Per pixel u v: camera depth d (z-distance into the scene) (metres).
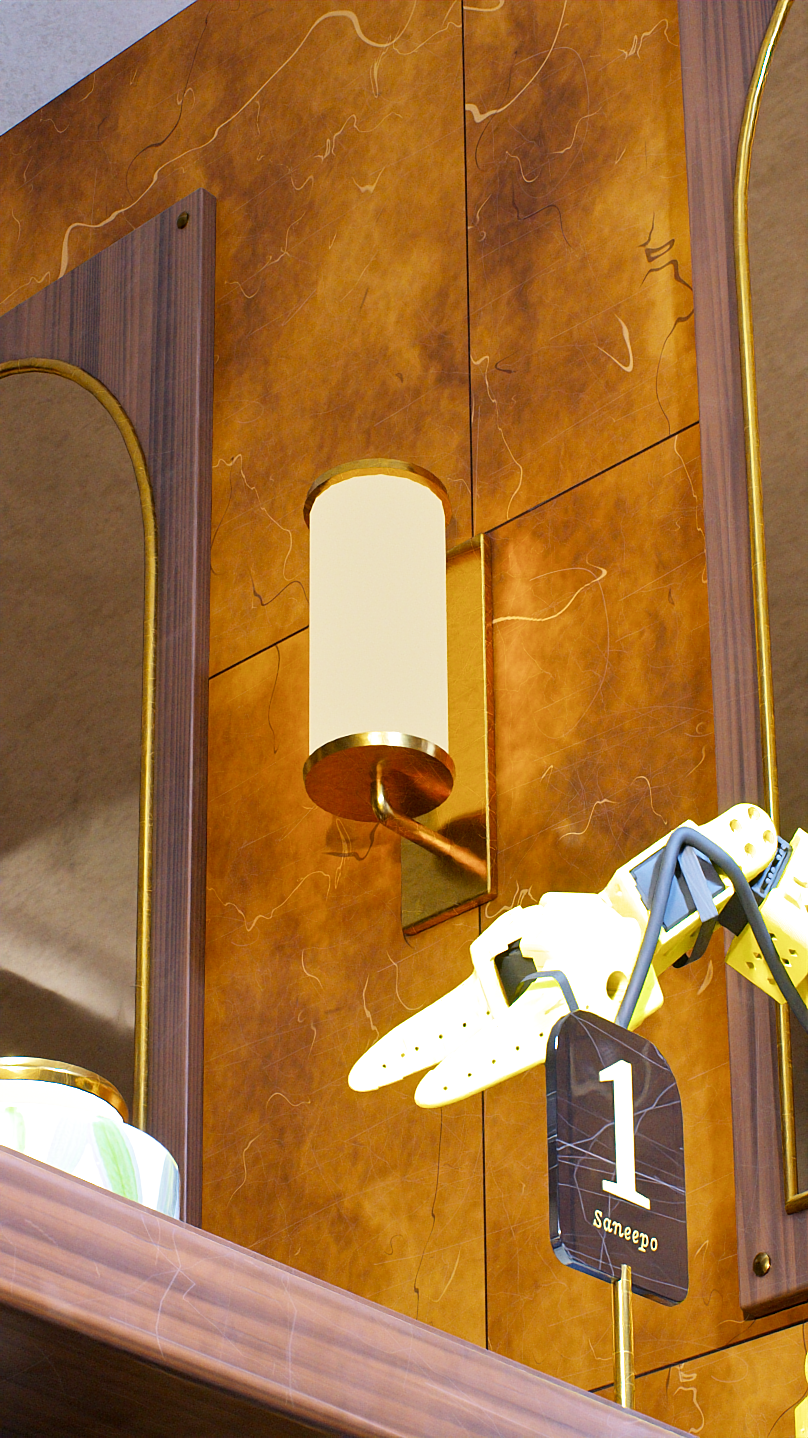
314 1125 2.673
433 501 2.666
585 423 2.689
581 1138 1.179
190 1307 0.792
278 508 2.913
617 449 2.656
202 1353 0.791
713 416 2.565
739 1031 2.381
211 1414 0.809
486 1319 2.495
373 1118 2.632
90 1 3.203
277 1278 0.817
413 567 2.626
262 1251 2.673
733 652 2.485
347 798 2.623
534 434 2.725
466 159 2.875
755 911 1.341
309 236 2.988
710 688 2.521
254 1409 0.806
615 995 1.318
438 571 2.649
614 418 2.668
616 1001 1.313
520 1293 2.480
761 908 1.351
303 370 2.942
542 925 1.327
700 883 1.326
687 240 2.669
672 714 2.539
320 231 2.980
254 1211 2.692
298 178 3.022
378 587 2.610
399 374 2.856
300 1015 2.719
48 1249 0.762
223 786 2.860
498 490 2.735
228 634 2.911
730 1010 2.392
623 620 2.600
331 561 2.633
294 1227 2.656
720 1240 2.369
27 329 3.199
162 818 2.867
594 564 2.638
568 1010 1.300
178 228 3.084
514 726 2.648
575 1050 1.190
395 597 2.610
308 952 2.733
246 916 2.795
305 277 2.976
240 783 2.846
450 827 2.647
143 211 3.165
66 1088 1.362
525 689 2.651
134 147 3.204
